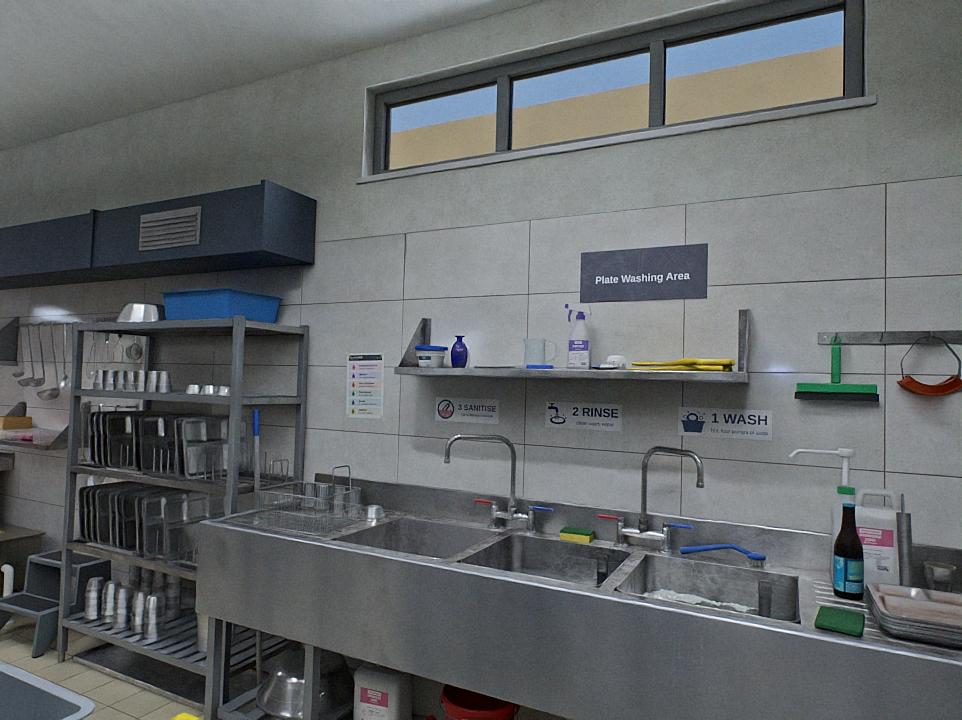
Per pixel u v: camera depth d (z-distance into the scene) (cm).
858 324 192.5
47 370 393.7
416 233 269.5
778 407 201.6
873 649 132.8
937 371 182.7
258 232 268.9
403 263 271.9
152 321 281.1
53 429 387.6
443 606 181.2
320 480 284.5
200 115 337.9
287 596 208.7
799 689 138.8
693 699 148.8
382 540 240.1
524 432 242.2
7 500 407.9
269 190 269.1
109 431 297.5
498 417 247.3
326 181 294.4
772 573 189.6
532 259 243.8
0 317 422.3
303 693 226.8
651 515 216.0
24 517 397.9
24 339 407.5
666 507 216.2
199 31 275.8
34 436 357.1
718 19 223.0
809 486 196.5
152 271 329.7
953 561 177.0
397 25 266.8
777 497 200.5
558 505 231.7
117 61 304.3
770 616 182.4
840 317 194.8
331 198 292.5
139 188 359.3
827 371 195.7
